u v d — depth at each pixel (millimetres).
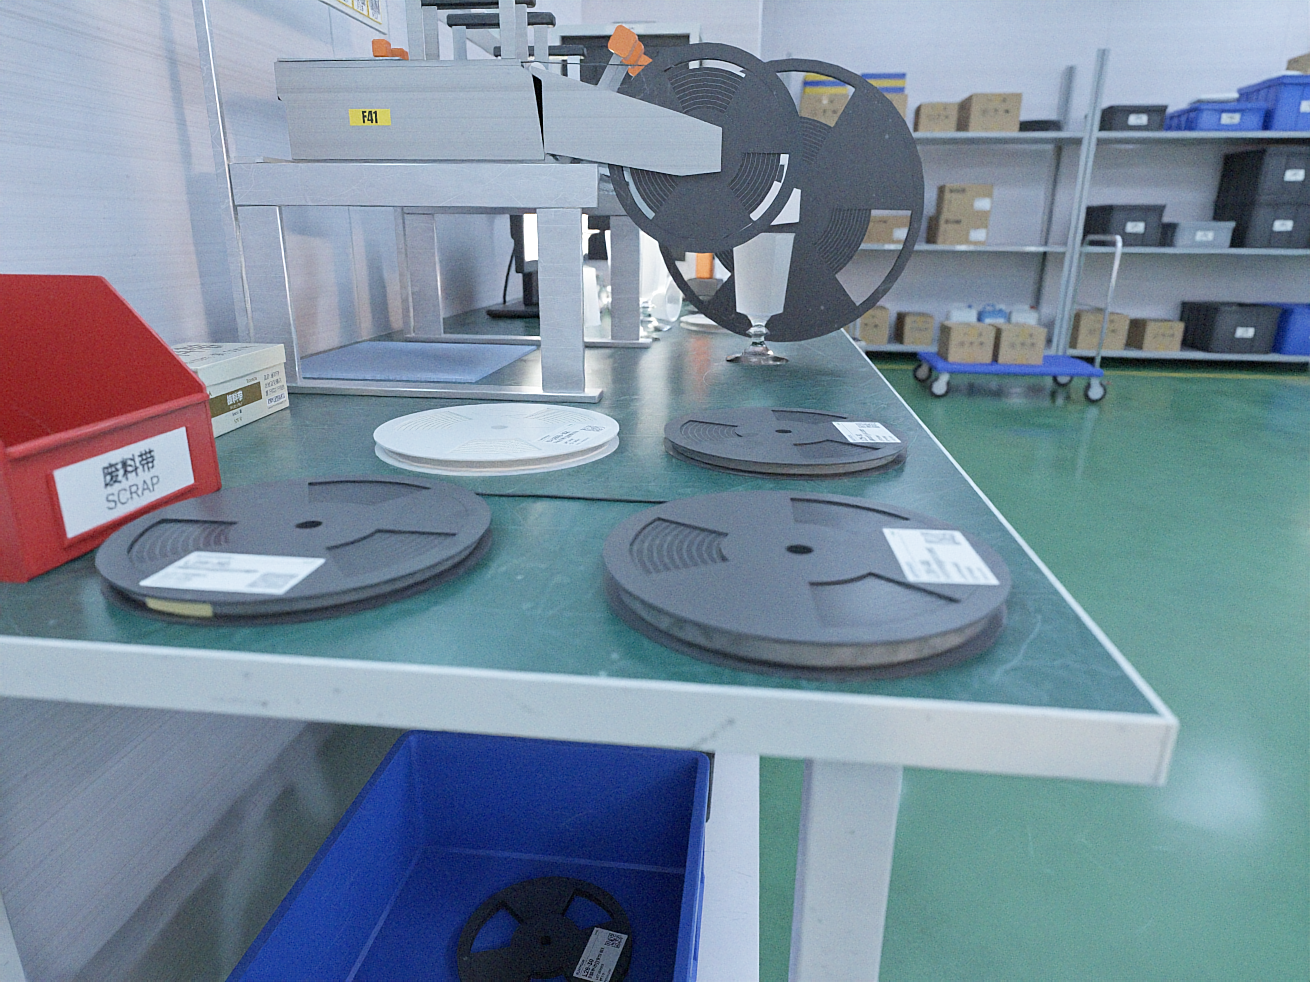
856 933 398
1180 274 6147
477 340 1145
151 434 440
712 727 293
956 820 1335
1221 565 2379
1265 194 5426
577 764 933
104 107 727
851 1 5865
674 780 925
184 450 465
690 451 572
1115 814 1353
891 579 345
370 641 320
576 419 651
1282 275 6070
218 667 310
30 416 498
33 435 501
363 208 1210
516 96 752
